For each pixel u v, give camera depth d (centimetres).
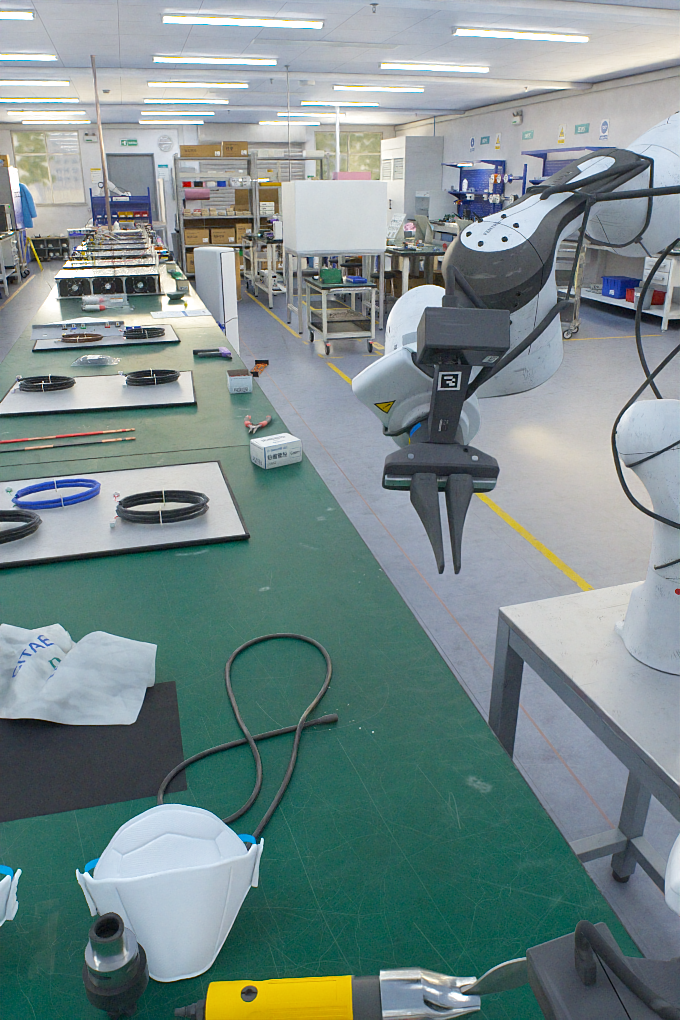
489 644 253.6
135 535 143.1
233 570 132.1
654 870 152.9
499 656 131.1
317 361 658.1
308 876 73.4
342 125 1673.1
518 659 130.0
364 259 830.4
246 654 108.5
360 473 403.6
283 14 586.0
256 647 110.1
